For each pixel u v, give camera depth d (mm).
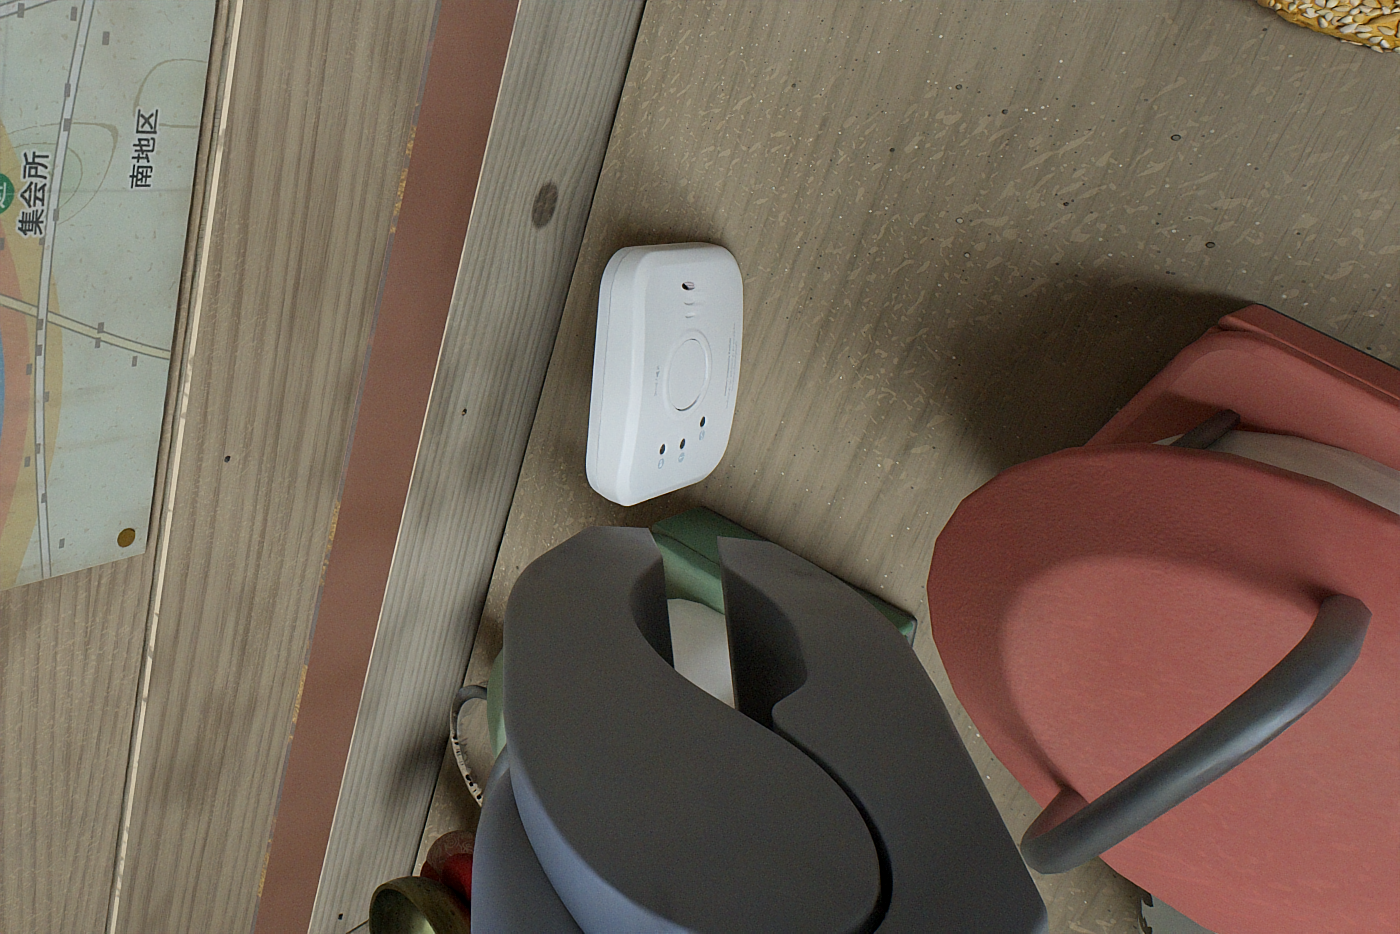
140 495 374
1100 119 291
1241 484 165
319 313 405
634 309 355
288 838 531
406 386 452
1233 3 264
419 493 495
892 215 346
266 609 454
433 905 460
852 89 359
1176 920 250
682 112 429
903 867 96
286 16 343
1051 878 303
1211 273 268
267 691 477
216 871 506
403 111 393
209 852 496
